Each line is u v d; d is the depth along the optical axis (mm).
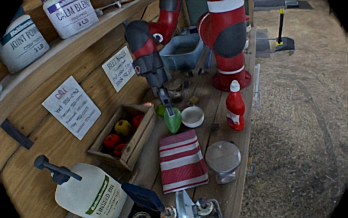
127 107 827
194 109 755
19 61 326
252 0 1166
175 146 674
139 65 517
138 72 530
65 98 572
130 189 429
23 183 448
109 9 630
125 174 654
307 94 1772
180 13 1383
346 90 1631
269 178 1294
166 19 588
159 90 525
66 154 592
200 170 568
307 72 2014
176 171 594
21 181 443
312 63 2109
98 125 724
